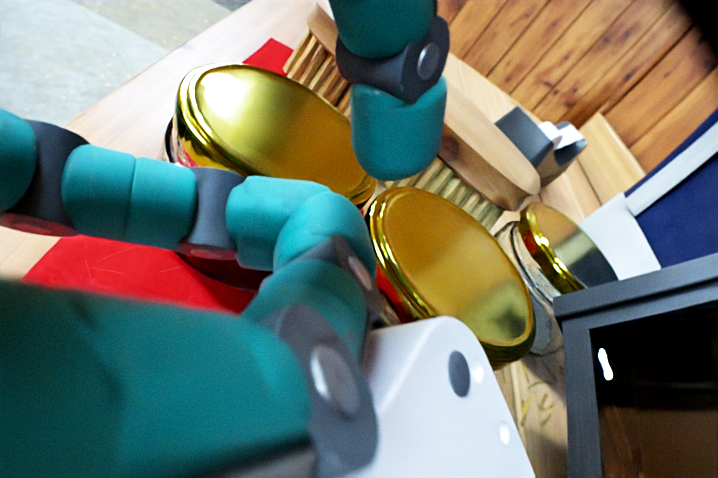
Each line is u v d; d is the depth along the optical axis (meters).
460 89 0.541
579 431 0.129
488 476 0.079
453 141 0.242
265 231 0.083
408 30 0.066
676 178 0.288
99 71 1.603
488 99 0.587
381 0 0.061
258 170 0.134
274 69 0.312
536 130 0.344
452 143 0.244
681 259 0.262
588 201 0.544
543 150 0.345
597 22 1.413
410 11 0.063
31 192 0.068
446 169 0.262
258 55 0.314
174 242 0.083
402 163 0.090
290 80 0.182
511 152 0.252
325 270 0.061
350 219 0.080
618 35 1.422
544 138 0.342
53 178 0.070
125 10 1.969
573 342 0.157
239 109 0.150
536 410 0.230
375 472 0.055
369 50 0.070
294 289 0.053
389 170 0.092
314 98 0.183
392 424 0.060
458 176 0.260
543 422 0.226
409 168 0.091
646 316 0.144
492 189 0.245
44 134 0.069
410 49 0.069
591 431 0.126
